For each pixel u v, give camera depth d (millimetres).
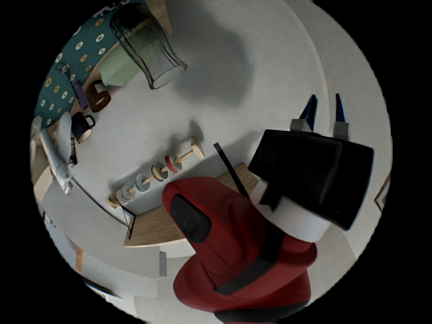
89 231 278
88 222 314
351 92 176
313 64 313
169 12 156
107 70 139
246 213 66
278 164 52
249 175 425
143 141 384
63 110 93
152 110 341
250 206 68
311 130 72
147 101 323
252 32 245
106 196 470
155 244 345
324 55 207
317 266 298
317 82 368
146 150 402
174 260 1190
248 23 220
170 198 66
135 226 489
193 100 354
